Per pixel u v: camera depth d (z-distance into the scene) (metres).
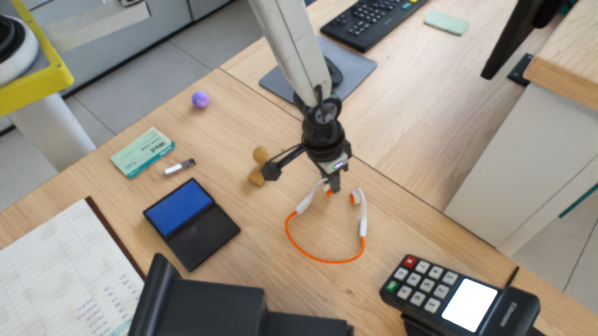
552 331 0.552
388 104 0.826
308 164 0.735
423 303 0.496
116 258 0.622
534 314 0.424
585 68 0.366
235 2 2.385
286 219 0.666
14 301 0.583
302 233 0.650
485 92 0.843
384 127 0.787
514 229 0.573
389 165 0.731
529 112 0.441
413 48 0.937
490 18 1.005
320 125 0.528
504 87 0.852
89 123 1.802
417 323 0.507
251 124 0.797
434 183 0.705
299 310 0.575
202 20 2.277
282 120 0.803
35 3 1.525
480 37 0.958
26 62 0.478
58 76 0.489
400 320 0.564
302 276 0.606
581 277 1.339
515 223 0.564
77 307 0.577
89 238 0.643
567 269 1.357
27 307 0.577
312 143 0.559
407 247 0.632
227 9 2.342
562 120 0.421
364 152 0.750
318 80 0.467
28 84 0.472
